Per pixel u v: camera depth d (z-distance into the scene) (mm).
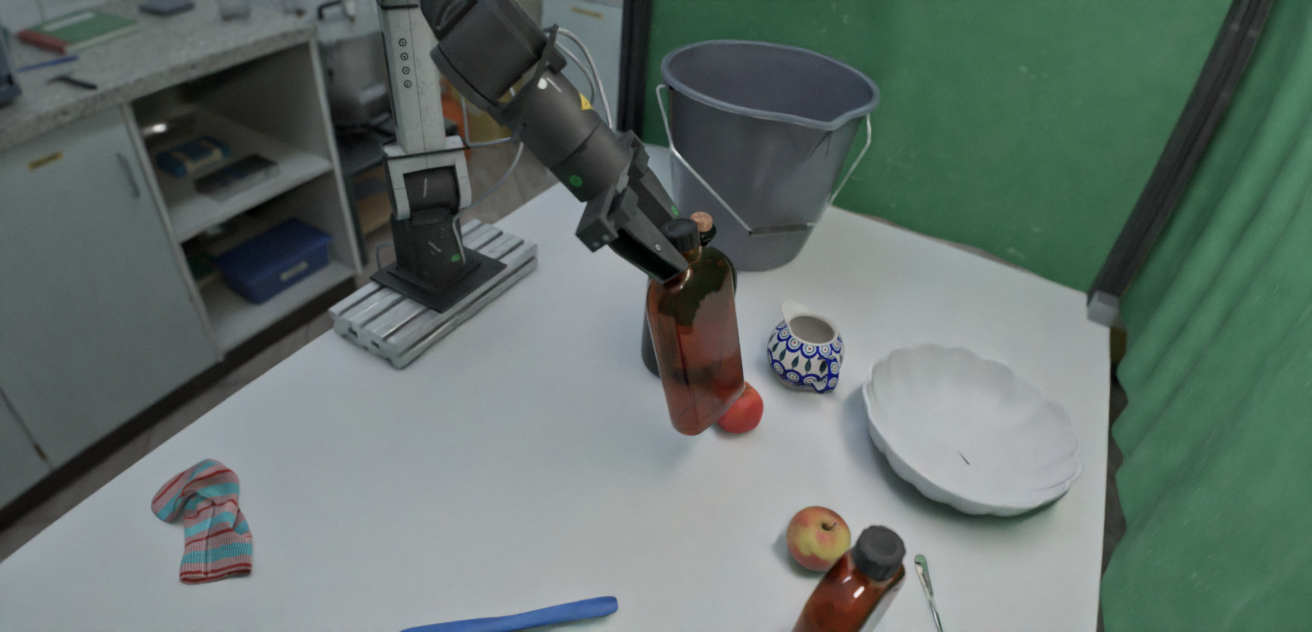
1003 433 794
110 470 1620
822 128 809
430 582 611
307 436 730
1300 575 351
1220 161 820
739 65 1064
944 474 741
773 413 810
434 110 762
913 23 998
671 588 625
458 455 727
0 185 1177
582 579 626
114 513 629
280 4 2292
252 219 2351
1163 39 836
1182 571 517
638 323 923
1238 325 594
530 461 728
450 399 789
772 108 1097
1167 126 885
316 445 721
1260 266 597
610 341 890
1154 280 945
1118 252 969
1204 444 580
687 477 726
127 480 661
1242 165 707
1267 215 601
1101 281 1005
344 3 2078
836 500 717
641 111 1308
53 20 1607
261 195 1756
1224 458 510
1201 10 791
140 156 1421
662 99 1305
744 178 899
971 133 1043
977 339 951
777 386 846
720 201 928
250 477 681
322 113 1820
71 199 1318
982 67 984
